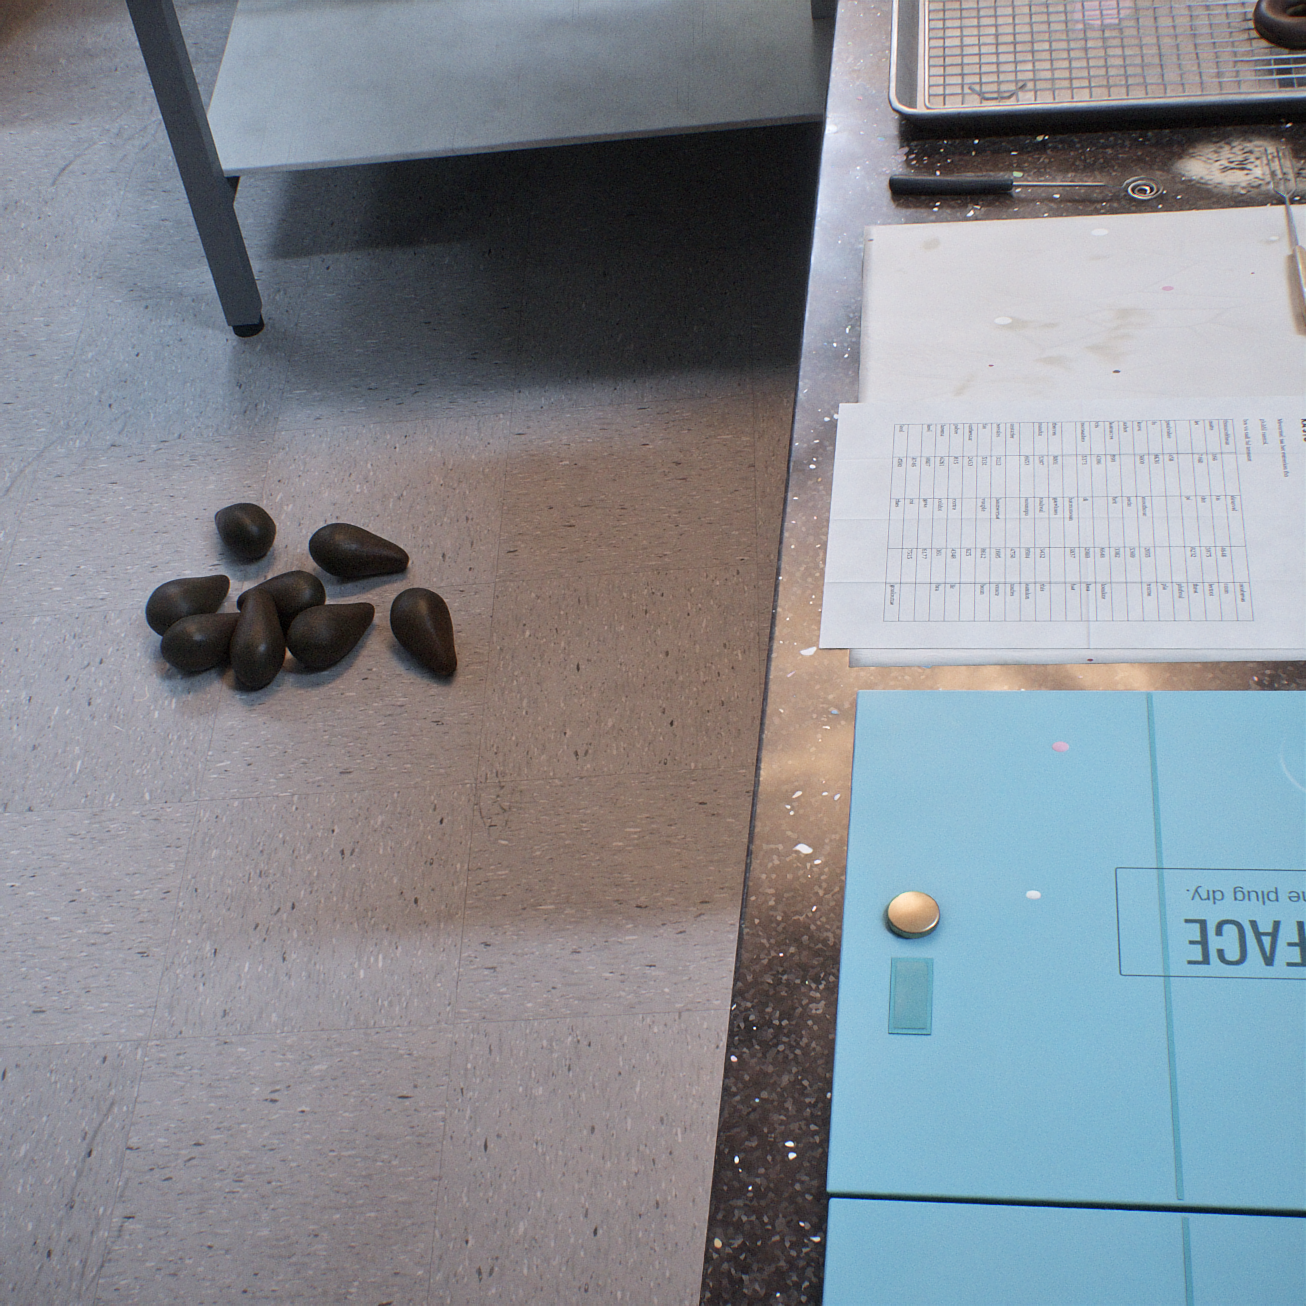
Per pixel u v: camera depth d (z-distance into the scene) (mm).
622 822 2304
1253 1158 979
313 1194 2038
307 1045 2155
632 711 2412
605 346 2864
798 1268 978
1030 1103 1012
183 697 2508
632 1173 2014
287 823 2358
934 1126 1009
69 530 2734
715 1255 987
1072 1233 965
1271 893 1077
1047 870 1102
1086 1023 1038
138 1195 2059
